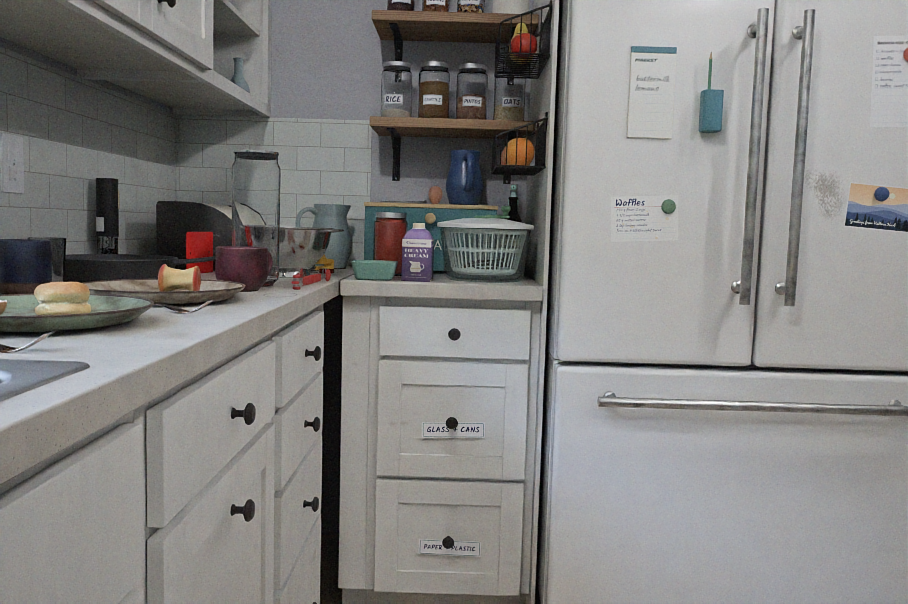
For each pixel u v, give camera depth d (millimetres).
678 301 1722
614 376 1739
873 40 1668
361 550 1950
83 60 1701
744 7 1664
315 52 2393
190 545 894
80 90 1806
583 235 1711
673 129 1688
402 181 2427
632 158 1695
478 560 1937
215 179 2422
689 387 1740
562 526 1772
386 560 1930
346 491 1936
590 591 1785
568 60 1706
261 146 2412
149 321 1012
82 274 1526
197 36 1676
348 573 1955
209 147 2414
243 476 1111
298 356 1470
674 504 1765
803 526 1767
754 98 1628
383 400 1893
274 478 1356
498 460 1905
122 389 666
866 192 1697
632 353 1734
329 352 2478
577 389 1742
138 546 747
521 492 1912
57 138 1710
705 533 1770
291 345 1405
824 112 1682
